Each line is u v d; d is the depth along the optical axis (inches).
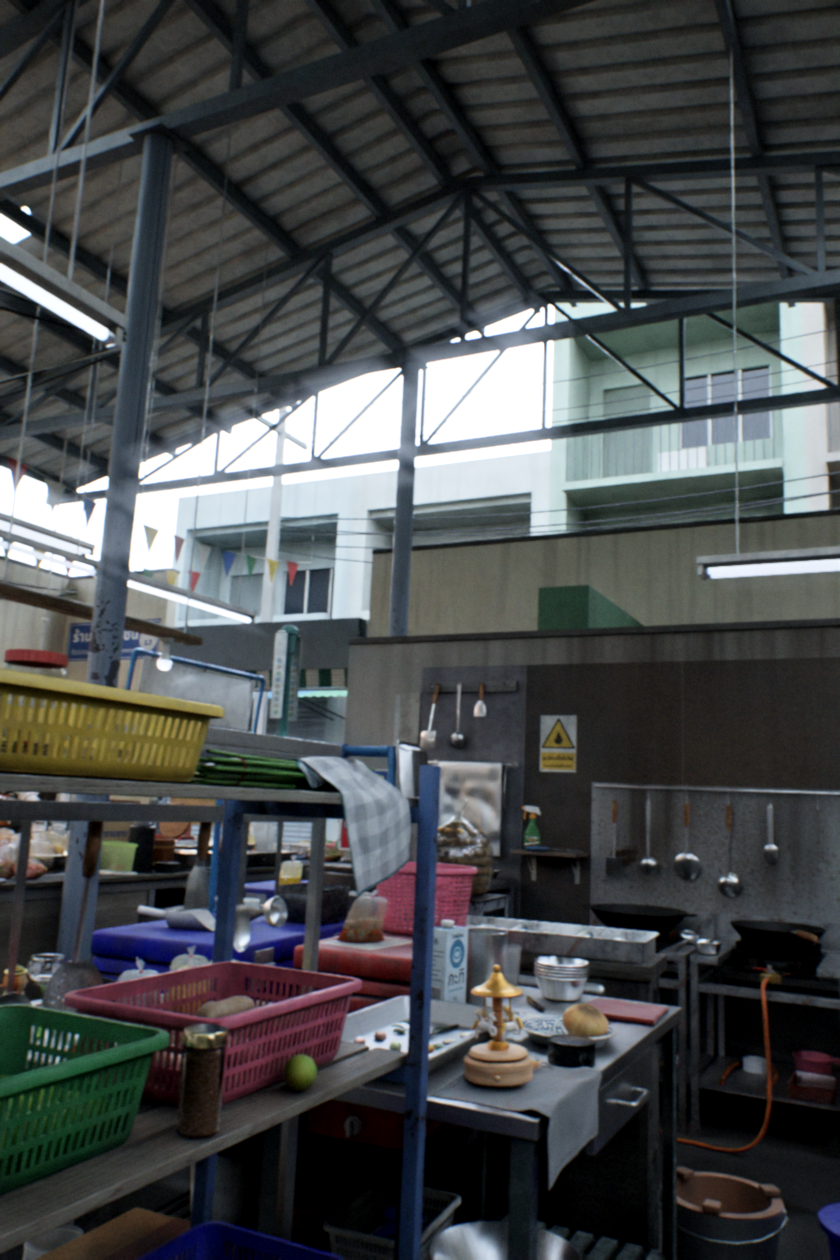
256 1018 46.83
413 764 129.06
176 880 164.41
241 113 154.72
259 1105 46.40
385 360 242.04
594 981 111.49
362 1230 103.17
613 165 229.75
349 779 54.37
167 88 208.67
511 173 242.61
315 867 81.46
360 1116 92.59
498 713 210.45
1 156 221.74
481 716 212.11
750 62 187.25
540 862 200.47
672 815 190.20
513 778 206.25
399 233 259.21
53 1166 36.70
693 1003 157.06
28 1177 35.68
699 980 160.82
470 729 212.71
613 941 111.68
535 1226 58.62
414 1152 55.36
